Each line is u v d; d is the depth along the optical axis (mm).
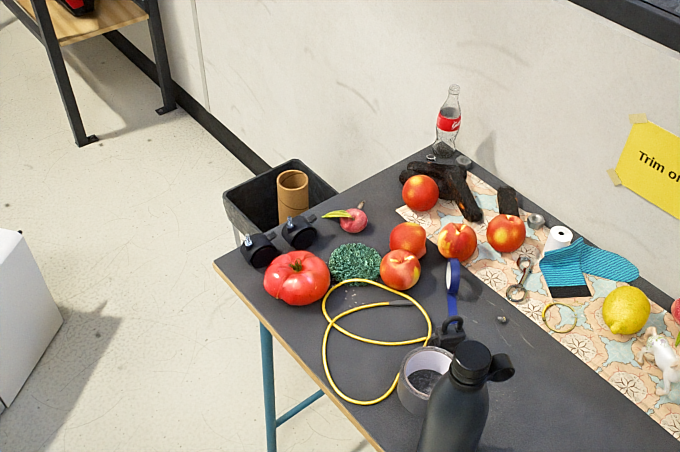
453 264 1208
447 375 857
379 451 1038
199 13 2399
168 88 2825
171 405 1912
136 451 1813
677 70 1103
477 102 1499
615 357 1151
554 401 1090
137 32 2967
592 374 1127
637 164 1238
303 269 1200
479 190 1444
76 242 2345
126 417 1883
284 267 1193
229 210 1947
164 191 2540
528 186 1490
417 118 1691
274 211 2123
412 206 1358
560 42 1258
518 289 1244
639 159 1230
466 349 819
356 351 1149
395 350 1152
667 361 1066
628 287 1175
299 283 1169
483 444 1035
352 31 1743
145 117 2862
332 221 1368
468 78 1488
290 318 1194
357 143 1961
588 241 1346
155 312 2141
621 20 1164
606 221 1360
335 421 1889
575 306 1227
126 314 2133
